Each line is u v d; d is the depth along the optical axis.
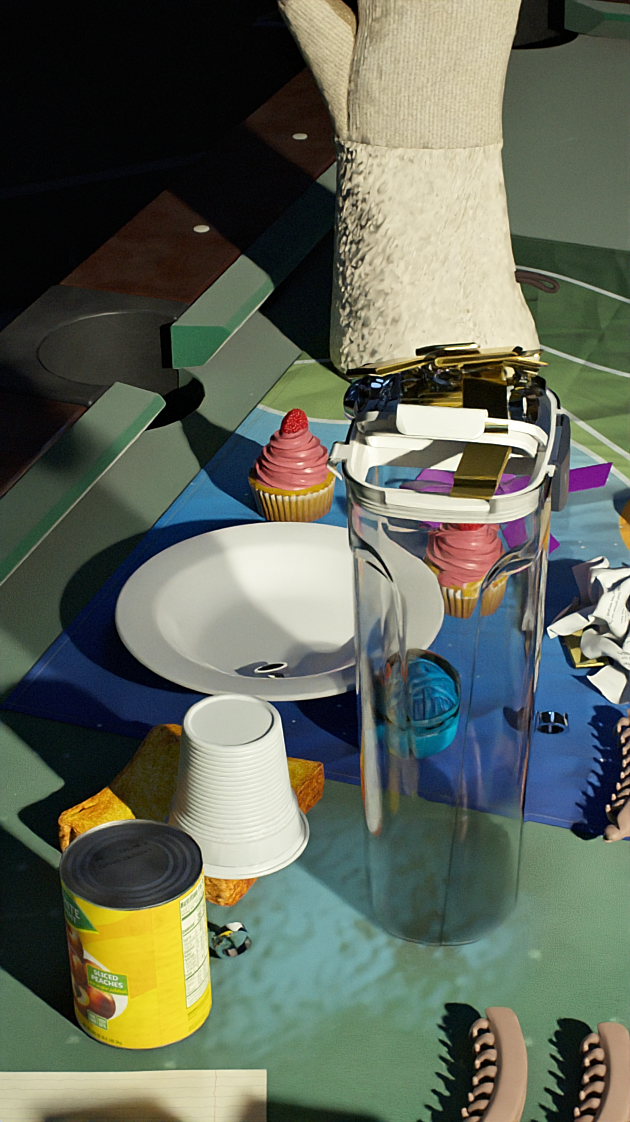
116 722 1.498
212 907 1.337
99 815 1.377
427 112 1.760
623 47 2.640
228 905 1.336
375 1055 1.226
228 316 1.925
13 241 2.736
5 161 4.436
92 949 1.202
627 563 1.652
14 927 1.324
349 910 1.330
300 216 2.107
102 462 1.719
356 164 1.803
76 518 1.728
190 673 1.483
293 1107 1.193
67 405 1.793
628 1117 1.158
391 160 1.788
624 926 1.312
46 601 1.629
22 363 1.854
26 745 1.480
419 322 1.834
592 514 1.713
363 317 1.856
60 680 1.541
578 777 1.435
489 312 1.836
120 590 1.637
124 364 1.960
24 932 1.320
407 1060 1.222
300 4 1.740
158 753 1.430
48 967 1.293
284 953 1.298
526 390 1.216
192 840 1.228
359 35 1.750
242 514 1.725
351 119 1.786
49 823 1.409
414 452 1.205
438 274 1.819
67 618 1.609
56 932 1.320
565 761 1.450
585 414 1.850
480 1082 1.206
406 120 1.767
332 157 2.232
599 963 1.285
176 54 4.962
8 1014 1.259
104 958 1.200
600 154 2.344
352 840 1.386
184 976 1.217
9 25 5.182
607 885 1.345
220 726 1.313
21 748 1.477
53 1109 1.193
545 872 1.357
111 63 4.923
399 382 1.157
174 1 5.297
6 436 1.751
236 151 2.251
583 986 1.269
